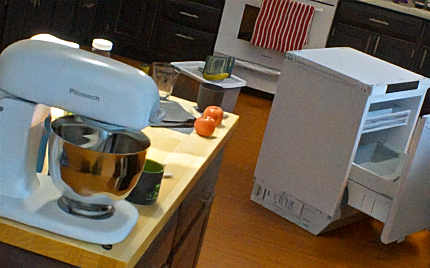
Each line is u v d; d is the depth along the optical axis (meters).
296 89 4.639
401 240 4.516
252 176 5.231
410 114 4.872
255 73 6.639
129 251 2.011
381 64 4.868
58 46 1.990
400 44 6.398
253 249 4.338
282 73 4.684
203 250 4.208
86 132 2.135
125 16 6.788
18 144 2.021
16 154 2.028
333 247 4.569
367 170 4.481
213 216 4.588
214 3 6.616
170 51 6.781
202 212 2.985
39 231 2.003
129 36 6.821
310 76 4.577
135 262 2.047
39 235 1.990
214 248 4.253
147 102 1.939
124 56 6.972
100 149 2.062
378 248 4.684
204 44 6.710
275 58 6.573
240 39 6.594
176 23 6.735
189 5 6.659
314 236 4.642
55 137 1.968
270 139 4.775
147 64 6.923
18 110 1.998
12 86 1.974
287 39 6.450
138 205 2.248
